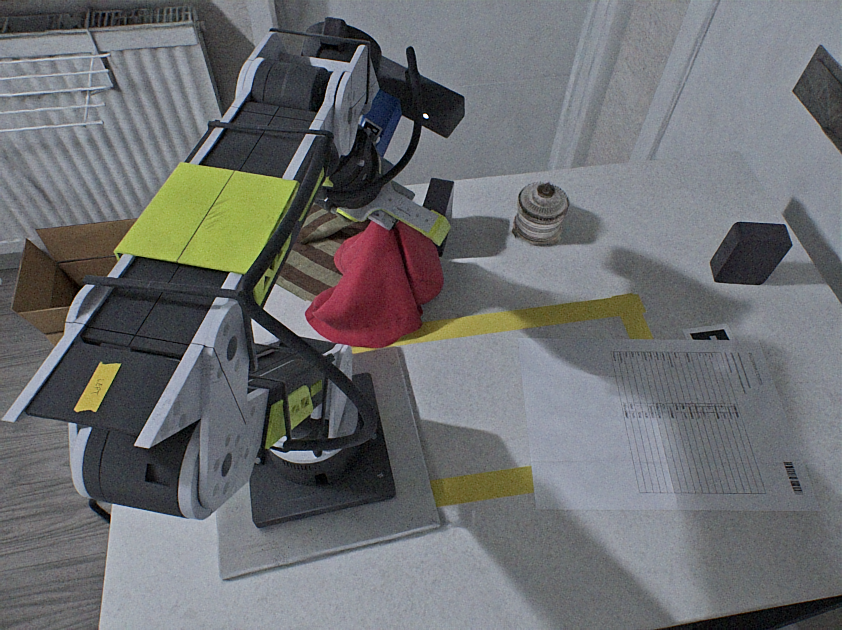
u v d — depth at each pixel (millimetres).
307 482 639
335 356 557
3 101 1379
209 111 1490
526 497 673
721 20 1251
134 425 255
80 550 1442
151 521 648
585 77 1741
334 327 772
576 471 690
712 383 757
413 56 513
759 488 686
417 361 763
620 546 648
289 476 638
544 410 730
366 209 583
